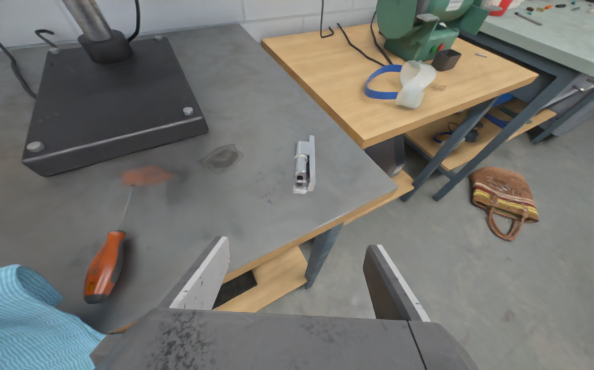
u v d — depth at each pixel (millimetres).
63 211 277
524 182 1460
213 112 416
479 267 1186
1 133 350
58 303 203
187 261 250
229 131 387
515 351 968
